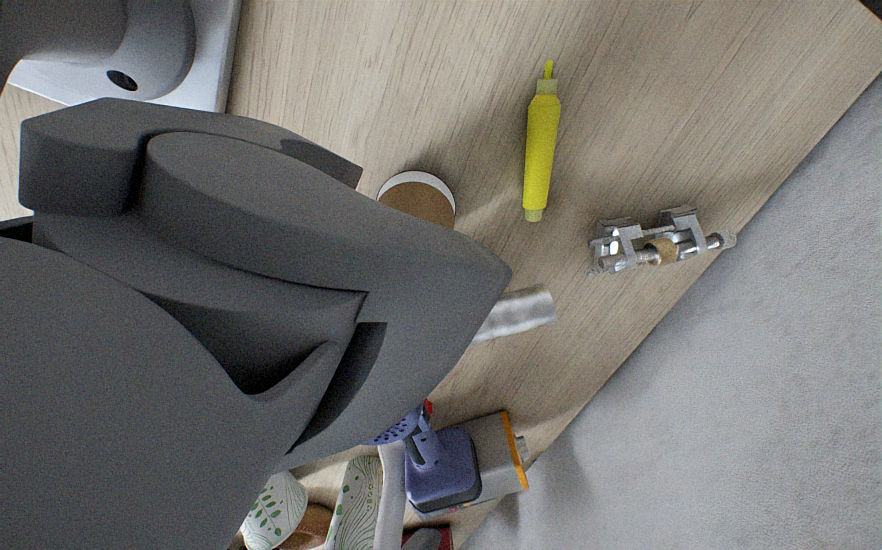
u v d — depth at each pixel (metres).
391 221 0.082
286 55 0.204
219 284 0.052
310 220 0.060
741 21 0.224
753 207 0.305
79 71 0.171
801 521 0.245
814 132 0.273
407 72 0.217
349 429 0.097
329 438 0.093
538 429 0.455
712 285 0.355
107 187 0.051
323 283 0.063
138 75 0.178
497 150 0.250
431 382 0.120
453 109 0.232
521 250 0.299
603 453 0.423
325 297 0.062
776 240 0.311
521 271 0.312
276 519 0.378
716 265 0.357
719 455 0.305
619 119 0.249
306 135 0.229
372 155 0.241
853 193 0.270
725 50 0.233
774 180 0.292
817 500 0.240
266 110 0.219
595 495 0.417
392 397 0.101
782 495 0.258
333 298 0.063
